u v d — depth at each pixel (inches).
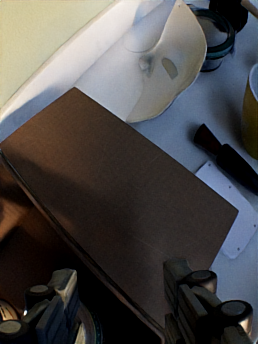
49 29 15.26
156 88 16.43
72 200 9.33
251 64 16.93
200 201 9.43
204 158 14.54
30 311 3.48
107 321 10.35
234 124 15.10
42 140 10.97
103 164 10.31
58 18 15.33
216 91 16.34
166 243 8.47
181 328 3.75
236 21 17.03
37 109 17.06
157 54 16.36
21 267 13.46
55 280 4.64
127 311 11.74
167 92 15.57
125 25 19.61
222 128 15.13
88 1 16.40
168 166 10.34
